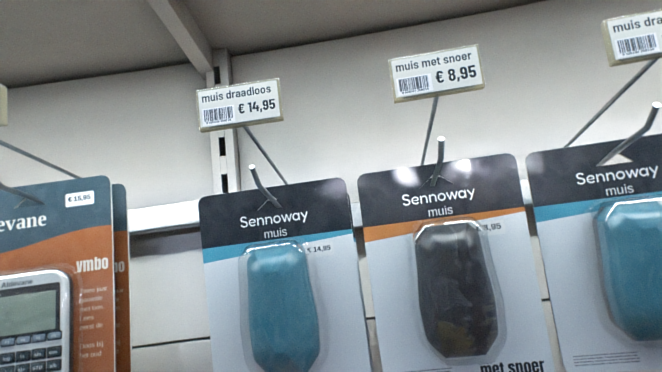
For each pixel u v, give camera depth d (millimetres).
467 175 498
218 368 504
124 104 775
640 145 495
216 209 520
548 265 493
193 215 676
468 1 722
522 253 486
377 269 498
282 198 514
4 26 677
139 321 699
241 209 517
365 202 505
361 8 708
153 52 755
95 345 491
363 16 725
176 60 780
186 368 678
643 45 401
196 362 678
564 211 496
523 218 489
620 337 480
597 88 698
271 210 514
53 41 713
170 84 774
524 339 479
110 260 505
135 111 771
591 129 686
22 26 679
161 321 696
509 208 491
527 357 477
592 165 498
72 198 522
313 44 761
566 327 486
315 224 508
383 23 746
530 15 731
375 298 496
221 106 431
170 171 743
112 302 497
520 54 721
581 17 722
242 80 762
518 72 715
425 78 415
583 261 490
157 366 683
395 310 493
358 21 735
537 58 716
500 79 716
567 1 730
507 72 717
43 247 515
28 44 715
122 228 543
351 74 744
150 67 791
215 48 760
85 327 495
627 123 683
